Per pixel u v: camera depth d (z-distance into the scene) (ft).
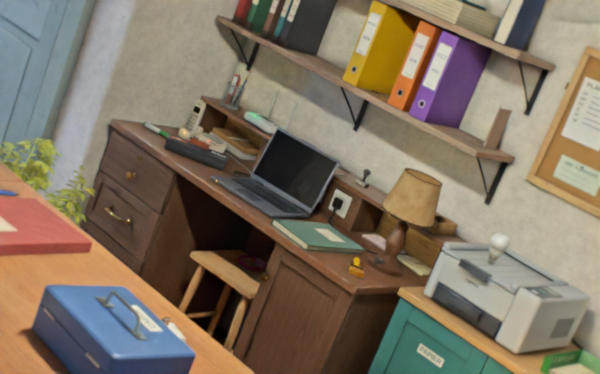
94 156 13.748
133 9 13.147
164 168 12.791
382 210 12.273
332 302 10.986
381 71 12.575
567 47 11.526
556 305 10.252
